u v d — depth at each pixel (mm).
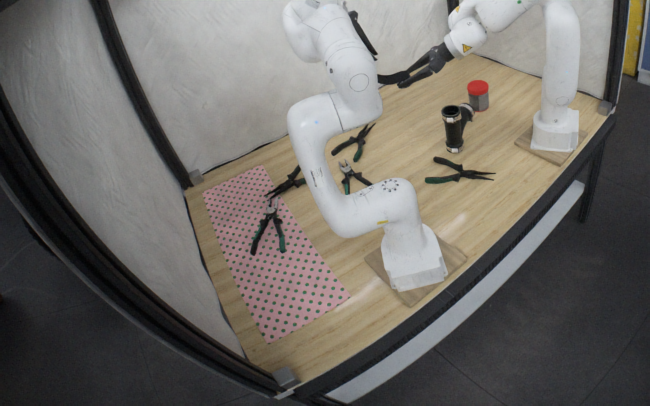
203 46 932
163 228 526
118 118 589
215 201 846
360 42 575
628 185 1536
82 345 429
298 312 549
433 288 617
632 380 633
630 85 2347
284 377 371
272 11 1083
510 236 743
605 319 916
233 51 1003
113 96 618
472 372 798
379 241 754
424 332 823
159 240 455
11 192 121
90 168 340
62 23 422
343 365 441
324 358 450
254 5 1029
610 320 905
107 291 178
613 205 1441
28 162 145
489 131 1130
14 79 206
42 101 270
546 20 812
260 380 319
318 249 725
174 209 679
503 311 1035
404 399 696
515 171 947
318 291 607
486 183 917
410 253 618
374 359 472
